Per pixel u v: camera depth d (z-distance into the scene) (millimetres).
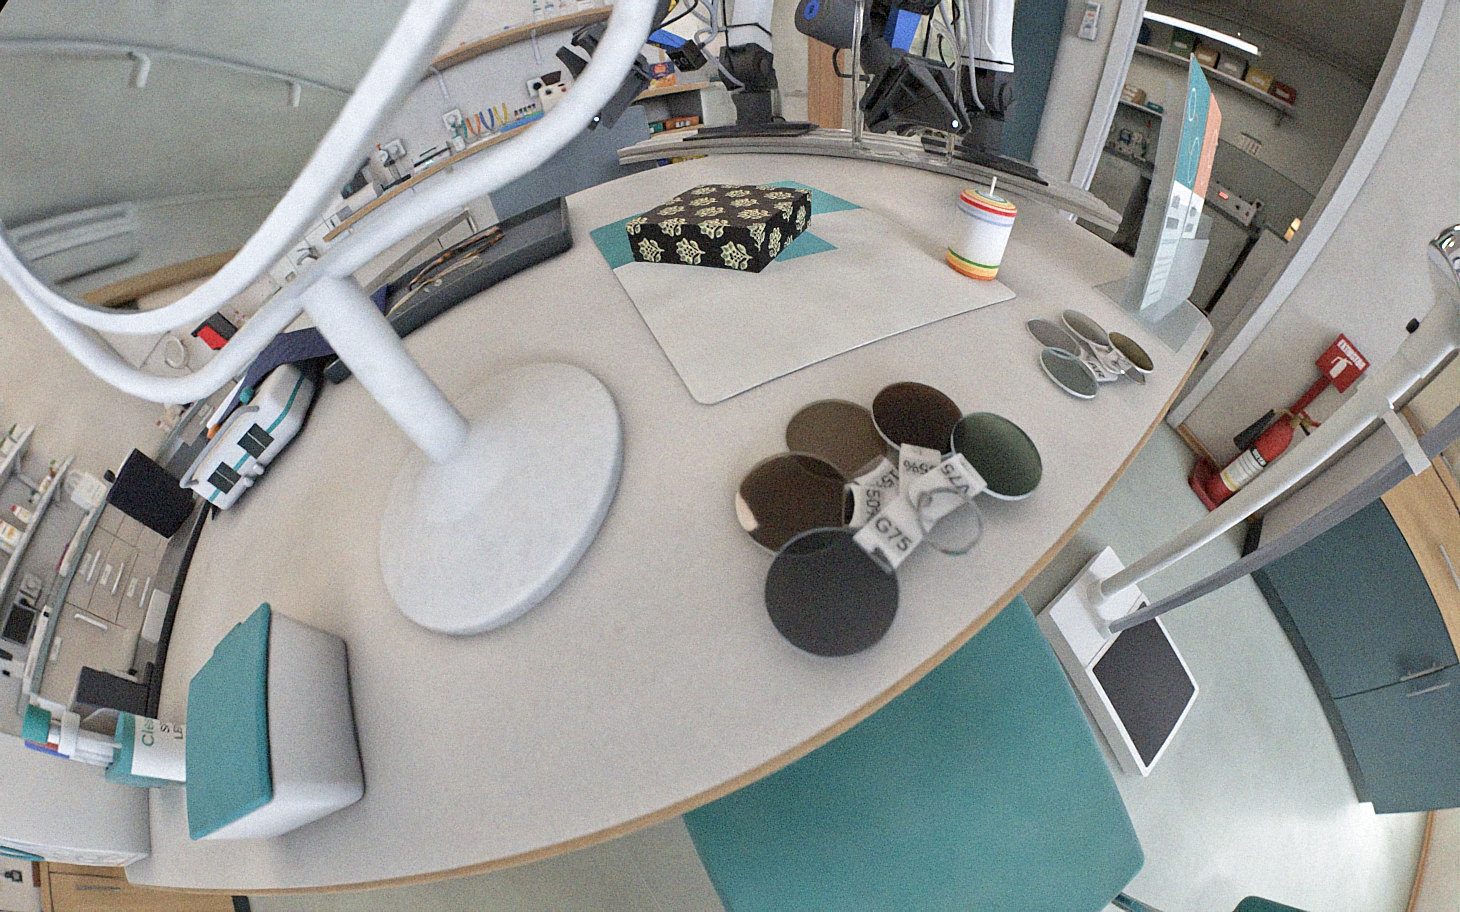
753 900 225
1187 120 85
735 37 333
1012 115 328
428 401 99
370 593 117
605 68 50
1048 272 239
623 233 282
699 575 121
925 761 289
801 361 170
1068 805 236
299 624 80
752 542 127
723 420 155
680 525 131
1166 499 910
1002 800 255
